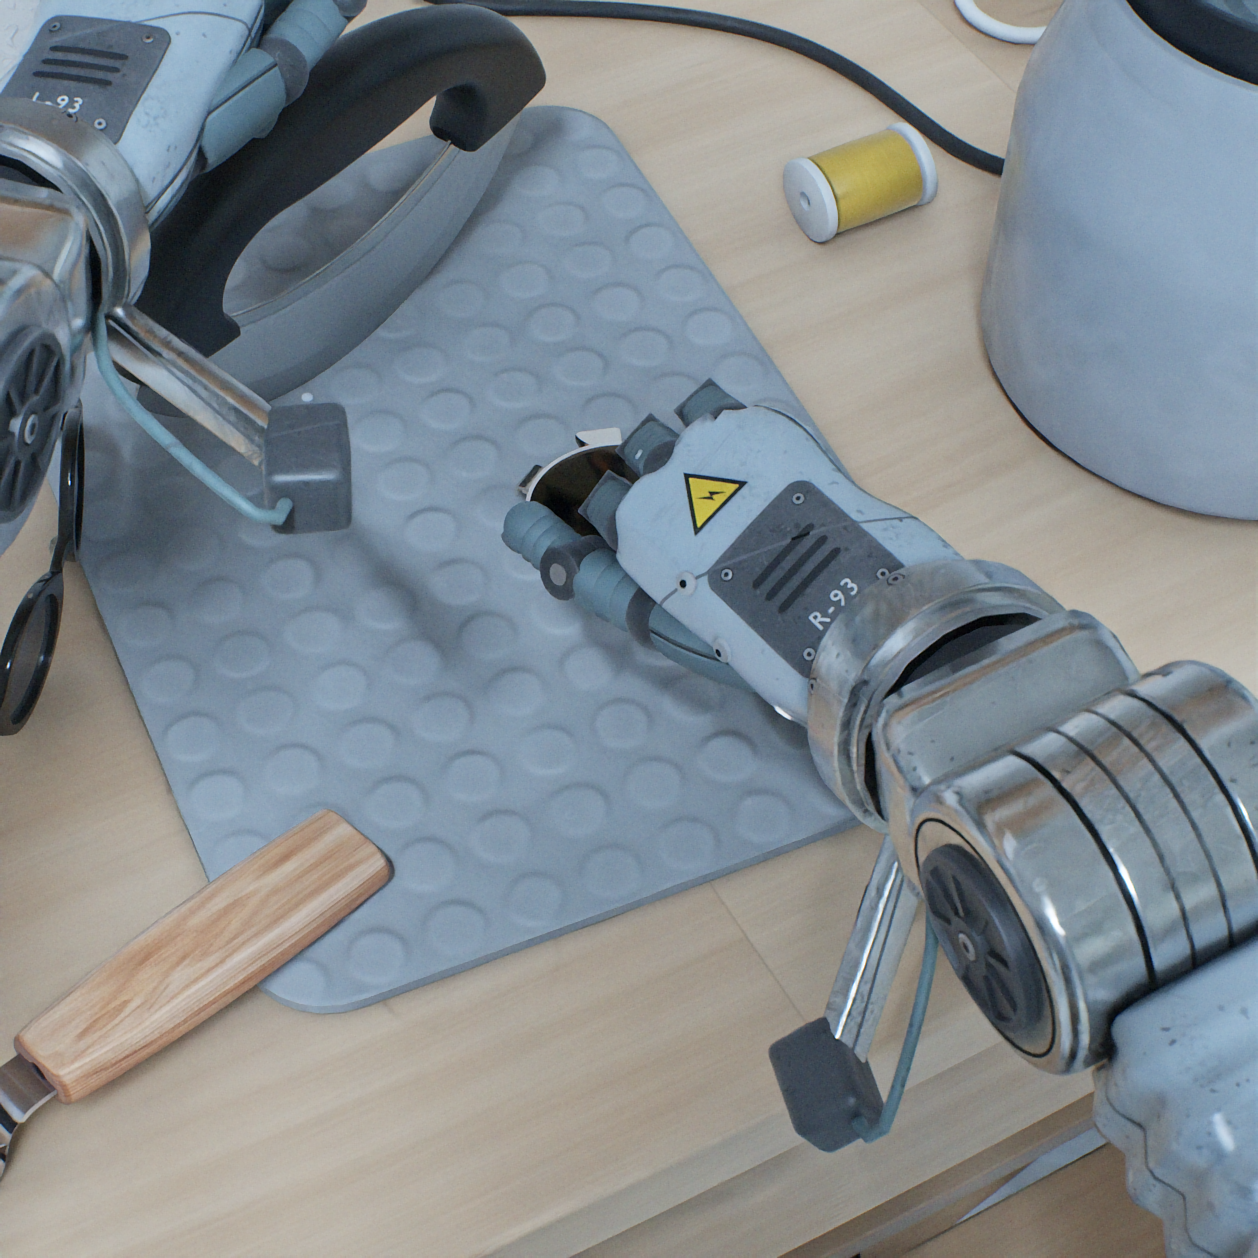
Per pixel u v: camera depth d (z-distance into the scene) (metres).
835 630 0.574
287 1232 0.659
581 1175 0.665
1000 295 0.797
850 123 0.911
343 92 0.747
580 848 0.722
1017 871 0.491
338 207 0.886
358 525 0.797
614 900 0.711
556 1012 0.696
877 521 0.600
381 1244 0.656
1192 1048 0.482
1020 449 0.812
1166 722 0.507
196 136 0.604
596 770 0.738
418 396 0.829
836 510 0.601
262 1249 0.656
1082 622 0.553
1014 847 0.493
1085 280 0.742
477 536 0.792
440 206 0.836
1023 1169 1.470
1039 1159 1.473
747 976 0.700
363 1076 0.686
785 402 0.821
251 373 0.803
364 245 0.814
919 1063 0.698
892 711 0.545
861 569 0.589
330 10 0.640
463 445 0.815
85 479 0.814
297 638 0.771
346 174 0.897
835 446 0.816
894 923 0.587
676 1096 0.678
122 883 0.726
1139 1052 0.486
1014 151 0.764
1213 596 0.773
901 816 0.548
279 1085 0.685
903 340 0.843
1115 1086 0.496
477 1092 0.682
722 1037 0.689
